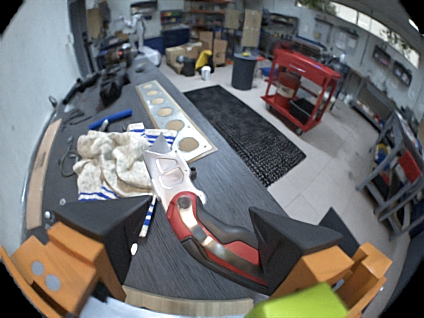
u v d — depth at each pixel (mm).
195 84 2430
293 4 2619
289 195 1114
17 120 214
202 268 197
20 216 127
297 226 57
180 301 140
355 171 1261
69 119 467
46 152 325
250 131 1616
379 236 638
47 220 185
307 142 1561
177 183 99
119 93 601
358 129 1904
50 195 235
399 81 1054
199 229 75
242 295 160
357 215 891
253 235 75
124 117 463
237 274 61
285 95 1638
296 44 1958
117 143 345
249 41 3014
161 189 96
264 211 85
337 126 1867
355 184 1138
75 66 964
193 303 140
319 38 2668
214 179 320
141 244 215
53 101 570
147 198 81
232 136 1567
